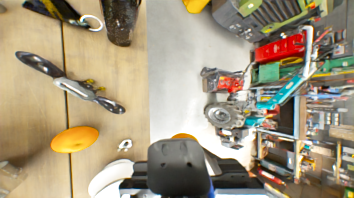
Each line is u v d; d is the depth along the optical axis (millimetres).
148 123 312
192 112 1469
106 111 254
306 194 1890
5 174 141
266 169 2553
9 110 178
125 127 277
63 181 215
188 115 1430
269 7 1266
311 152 2080
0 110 173
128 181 123
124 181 123
